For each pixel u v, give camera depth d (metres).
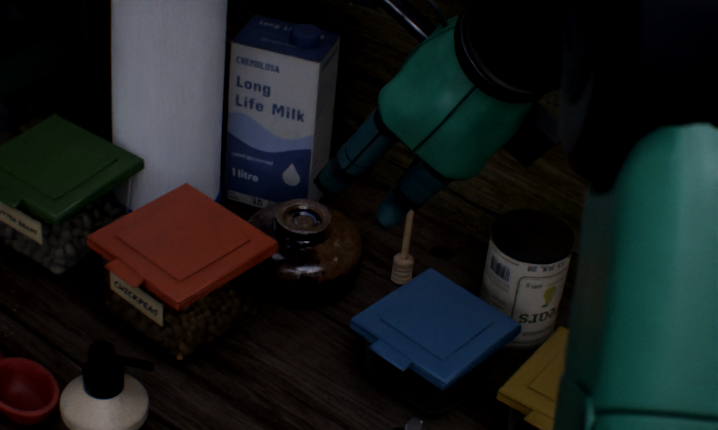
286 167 1.400
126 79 1.312
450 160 0.715
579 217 1.380
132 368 1.235
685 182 0.295
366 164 0.758
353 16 1.459
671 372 0.295
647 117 0.298
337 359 1.269
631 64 0.291
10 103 1.589
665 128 0.297
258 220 1.341
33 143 1.343
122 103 1.334
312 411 1.213
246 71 1.349
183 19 1.263
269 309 1.316
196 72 1.305
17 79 1.569
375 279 1.365
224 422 1.192
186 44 1.281
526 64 0.659
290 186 1.412
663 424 0.295
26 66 1.572
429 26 0.728
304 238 1.307
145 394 1.038
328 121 1.408
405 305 1.233
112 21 1.301
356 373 1.256
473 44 0.679
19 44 1.558
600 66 0.298
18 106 1.603
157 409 1.197
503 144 0.729
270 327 1.296
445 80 0.700
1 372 1.183
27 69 1.576
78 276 1.329
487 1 0.650
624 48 0.290
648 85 0.293
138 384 1.044
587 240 0.344
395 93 0.718
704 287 0.295
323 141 1.410
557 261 1.242
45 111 1.646
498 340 1.208
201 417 1.195
